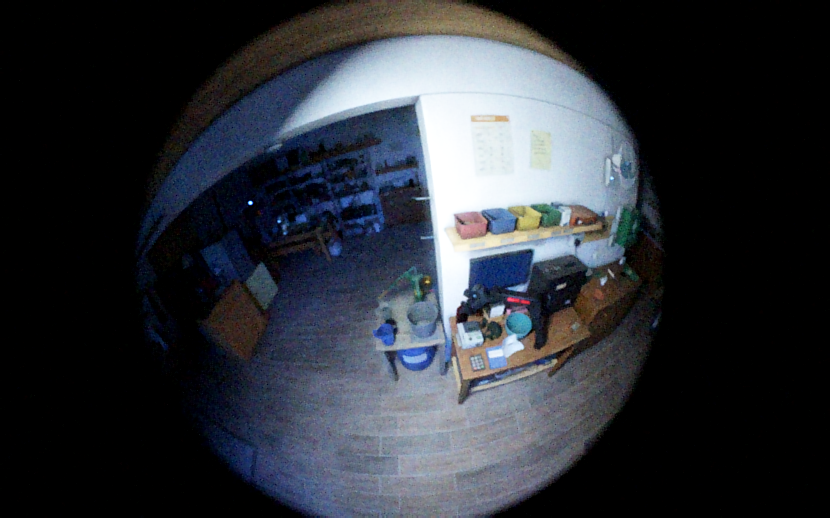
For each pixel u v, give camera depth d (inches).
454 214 37.39
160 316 61.88
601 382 38.68
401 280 119.90
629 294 34.98
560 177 32.32
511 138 28.91
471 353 44.09
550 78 19.49
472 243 32.91
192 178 28.39
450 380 64.63
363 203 191.87
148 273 57.05
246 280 101.21
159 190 26.07
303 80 22.32
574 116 23.37
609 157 26.42
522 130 27.85
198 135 22.35
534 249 42.97
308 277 142.69
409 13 11.11
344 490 32.32
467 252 43.24
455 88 24.57
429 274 119.61
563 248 42.83
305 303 117.42
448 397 59.22
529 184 33.98
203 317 61.18
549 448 30.40
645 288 54.82
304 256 175.01
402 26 14.98
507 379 52.47
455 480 33.01
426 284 60.35
